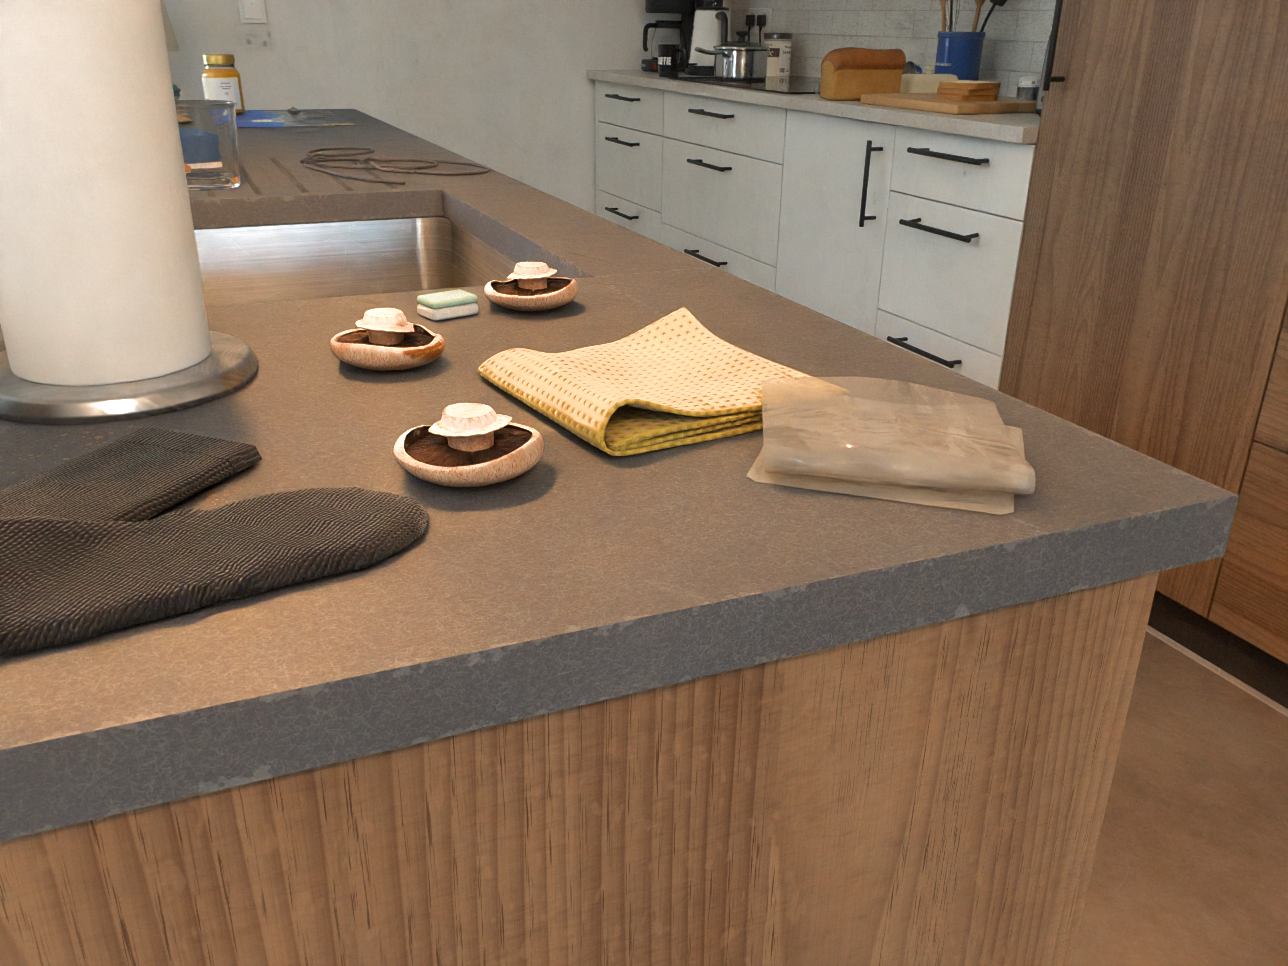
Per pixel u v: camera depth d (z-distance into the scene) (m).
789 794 0.450
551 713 0.386
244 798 0.350
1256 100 1.710
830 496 0.471
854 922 0.499
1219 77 1.763
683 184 3.596
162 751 0.322
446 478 0.454
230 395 0.584
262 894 0.366
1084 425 2.134
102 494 0.441
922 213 2.493
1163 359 1.941
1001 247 2.274
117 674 0.338
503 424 0.473
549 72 4.091
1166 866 1.554
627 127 3.948
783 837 0.459
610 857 0.423
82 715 0.318
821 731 0.444
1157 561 0.473
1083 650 0.492
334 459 0.502
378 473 0.488
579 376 0.560
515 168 4.174
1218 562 1.897
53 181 0.516
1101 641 0.494
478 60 3.975
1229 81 1.748
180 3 3.547
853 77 2.725
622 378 0.589
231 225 1.202
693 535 0.434
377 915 0.389
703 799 0.432
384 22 3.805
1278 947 1.422
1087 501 0.470
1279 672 1.899
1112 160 1.981
